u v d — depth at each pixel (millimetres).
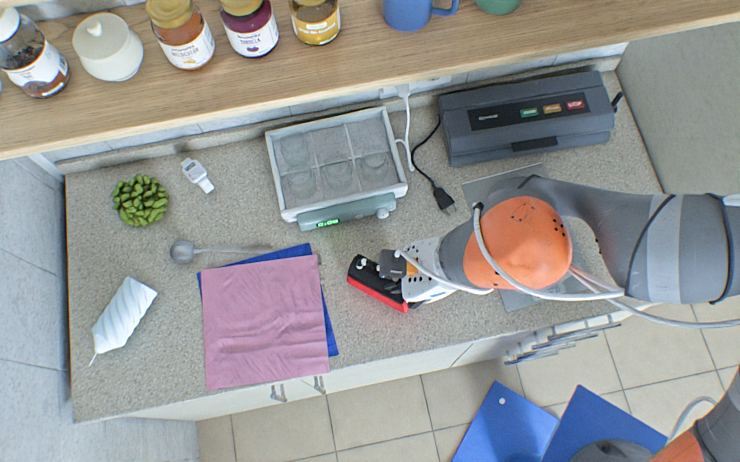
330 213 1229
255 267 1248
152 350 1200
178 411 1525
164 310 1227
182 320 1219
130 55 832
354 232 1273
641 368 2031
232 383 1171
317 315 1211
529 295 1217
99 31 808
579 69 1356
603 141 1318
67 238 1286
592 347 2059
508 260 776
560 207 854
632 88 1340
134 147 1305
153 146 1304
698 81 1105
